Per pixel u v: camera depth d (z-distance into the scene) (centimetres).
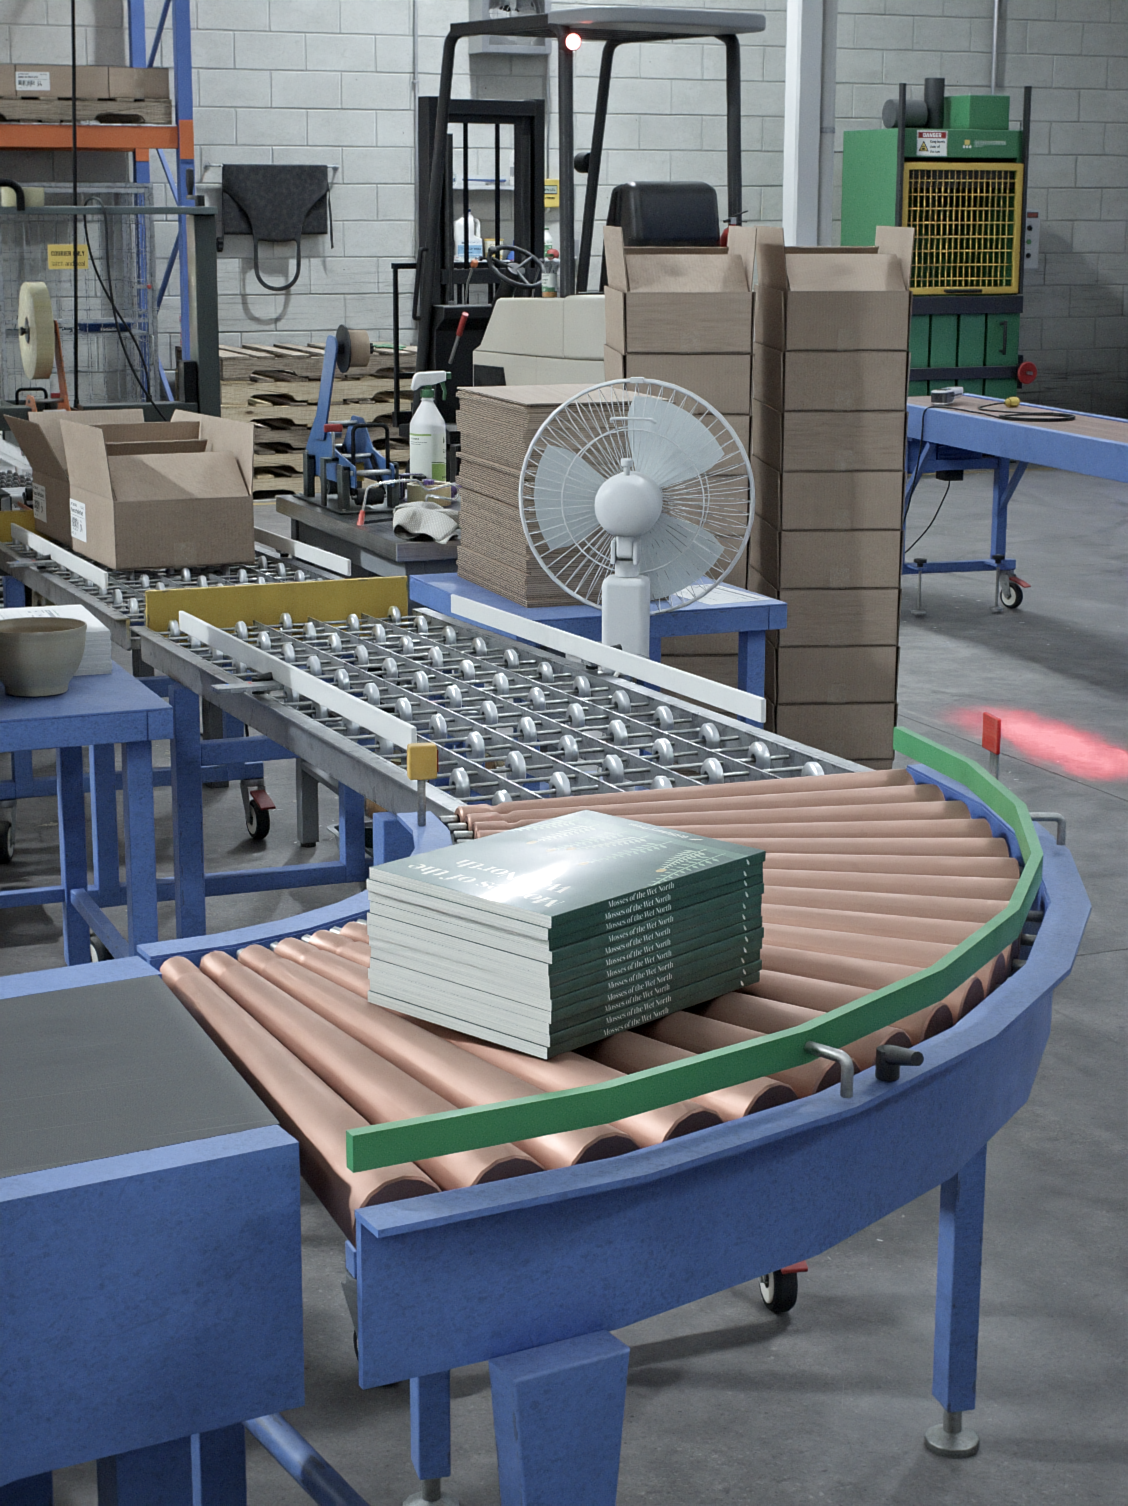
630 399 466.8
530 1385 177.4
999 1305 355.2
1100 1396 328.3
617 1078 184.4
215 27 1341.1
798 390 609.9
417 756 275.8
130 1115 184.6
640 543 437.1
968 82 1523.3
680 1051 203.5
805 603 622.2
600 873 211.6
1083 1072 450.1
